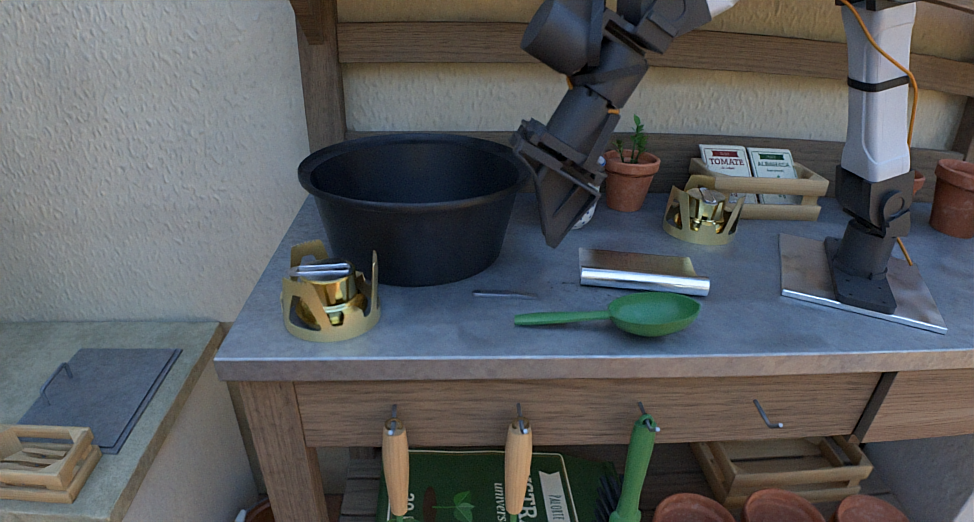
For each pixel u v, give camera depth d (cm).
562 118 54.7
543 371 56.6
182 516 100.3
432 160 84.0
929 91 93.4
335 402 61.5
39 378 98.4
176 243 107.6
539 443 65.5
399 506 64.6
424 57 86.4
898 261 73.6
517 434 59.8
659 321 60.0
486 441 65.2
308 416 62.5
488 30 84.4
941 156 94.1
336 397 61.1
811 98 94.8
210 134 96.6
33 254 107.9
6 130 94.2
